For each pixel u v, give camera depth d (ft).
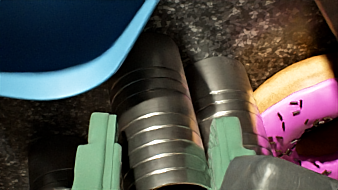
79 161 0.805
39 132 1.194
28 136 1.197
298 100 1.098
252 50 1.125
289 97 1.103
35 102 1.126
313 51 1.157
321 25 1.107
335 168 1.280
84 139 1.231
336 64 1.105
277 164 0.373
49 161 1.177
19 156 1.240
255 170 0.377
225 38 1.088
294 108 1.105
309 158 1.263
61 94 0.897
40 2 0.925
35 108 1.139
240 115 1.043
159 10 1.010
